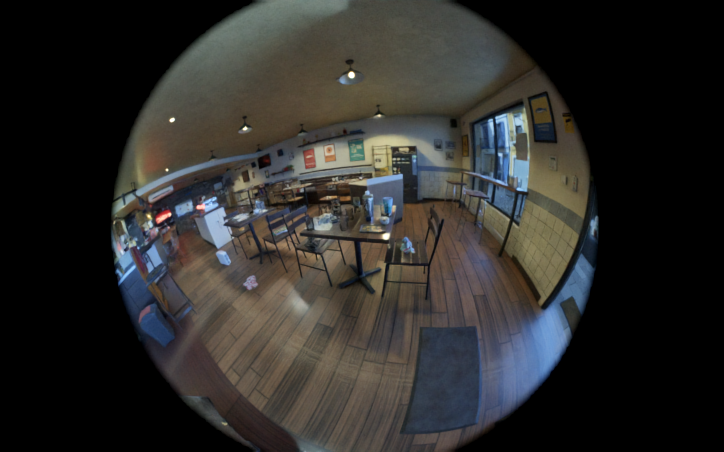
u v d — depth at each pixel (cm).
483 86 92.4
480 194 164.3
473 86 105.6
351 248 220.4
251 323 102.1
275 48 51.3
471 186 296.1
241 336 85.5
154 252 106.8
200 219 246.1
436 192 391.1
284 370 65.9
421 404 36.9
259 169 557.7
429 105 234.9
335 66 109.2
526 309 59.6
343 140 413.0
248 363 62.7
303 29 37.4
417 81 142.0
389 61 100.0
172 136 70.7
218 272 173.5
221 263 197.2
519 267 106.0
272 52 55.4
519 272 103.0
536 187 75.3
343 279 161.8
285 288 151.4
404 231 250.8
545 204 62.4
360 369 70.6
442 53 62.0
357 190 234.6
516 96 51.6
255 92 115.9
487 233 201.1
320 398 48.8
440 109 246.2
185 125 78.4
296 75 111.9
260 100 143.2
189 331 61.8
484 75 66.6
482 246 172.6
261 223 379.2
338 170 462.9
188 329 63.2
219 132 177.4
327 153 446.9
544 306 42.4
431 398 38.7
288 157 498.2
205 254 230.2
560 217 38.9
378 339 92.5
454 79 108.0
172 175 187.5
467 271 138.4
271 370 63.3
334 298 137.0
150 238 99.2
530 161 77.0
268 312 118.0
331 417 35.2
